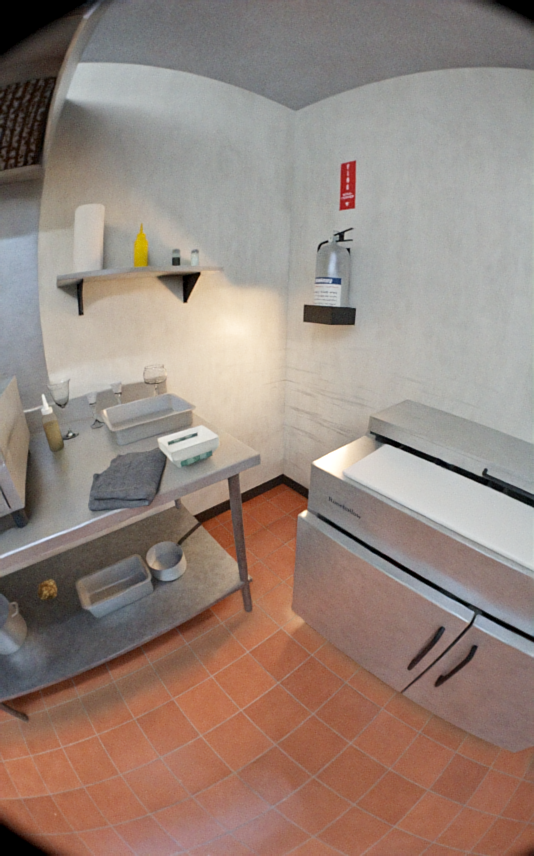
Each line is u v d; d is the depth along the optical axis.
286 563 1.562
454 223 0.876
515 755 0.435
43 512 0.544
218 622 1.192
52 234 0.705
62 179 0.603
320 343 1.613
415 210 0.965
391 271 1.169
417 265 1.071
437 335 1.124
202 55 0.460
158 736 0.643
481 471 0.748
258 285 1.503
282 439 2.105
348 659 1.041
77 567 1.068
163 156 0.833
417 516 0.646
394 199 1.005
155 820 0.284
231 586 1.117
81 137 0.535
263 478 2.106
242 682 0.929
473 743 0.571
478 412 1.089
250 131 1.005
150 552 1.159
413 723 0.728
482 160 0.648
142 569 1.117
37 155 0.421
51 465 0.732
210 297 1.339
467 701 0.558
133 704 0.744
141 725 0.667
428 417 1.010
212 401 1.582
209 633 1.132
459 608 0.569
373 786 0.497
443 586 0.622
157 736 0.642
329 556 0.844
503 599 0.500
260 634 1.154
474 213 0.797
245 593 1.183
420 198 0.923
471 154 0.663
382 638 0.771
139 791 0.390
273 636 1.148
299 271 1.548
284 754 0.648
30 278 0.721
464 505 0.658
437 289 1.050
